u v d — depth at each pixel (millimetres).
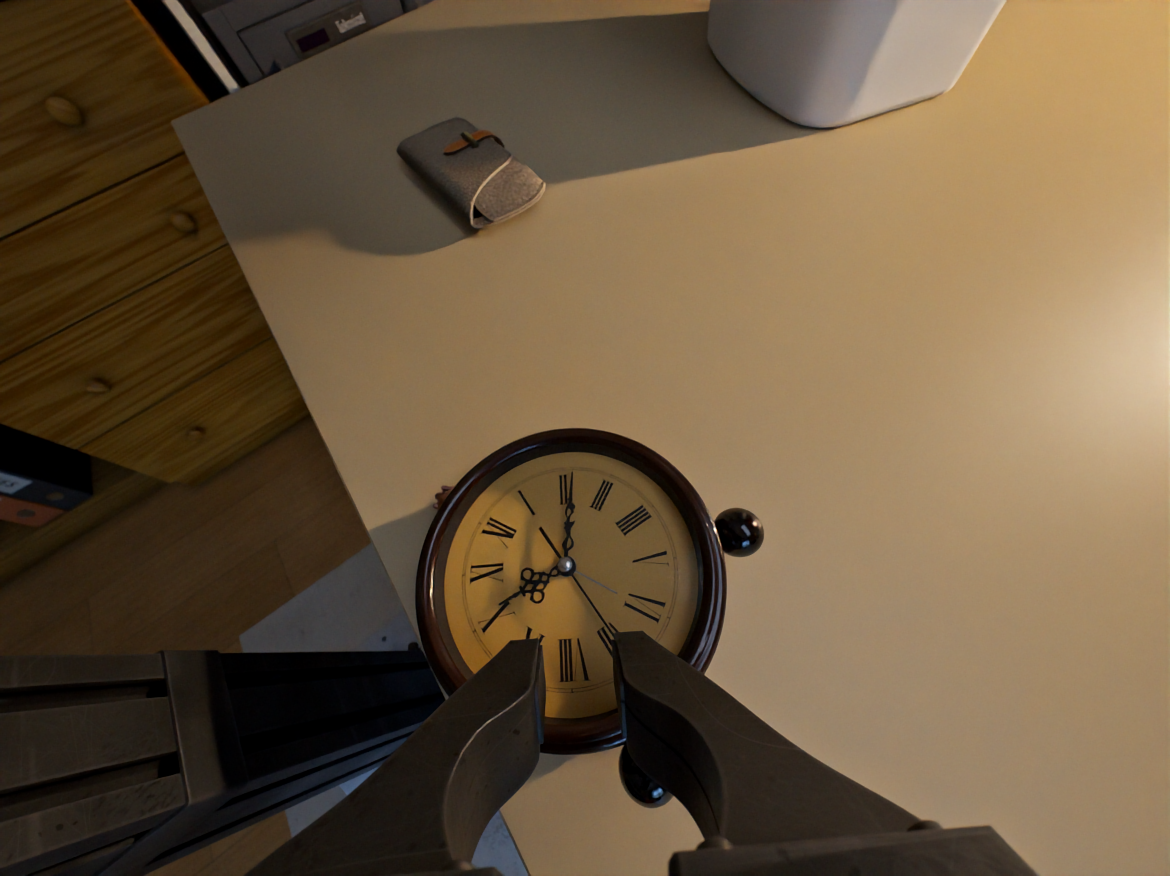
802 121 328
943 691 161
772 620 180
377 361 281
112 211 729
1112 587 169
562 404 245
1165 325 216
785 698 167
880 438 210
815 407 222
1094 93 304
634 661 103
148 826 140
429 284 310
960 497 192
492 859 384
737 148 333
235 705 185
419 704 335
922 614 173
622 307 273
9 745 118
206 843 192
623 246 300
